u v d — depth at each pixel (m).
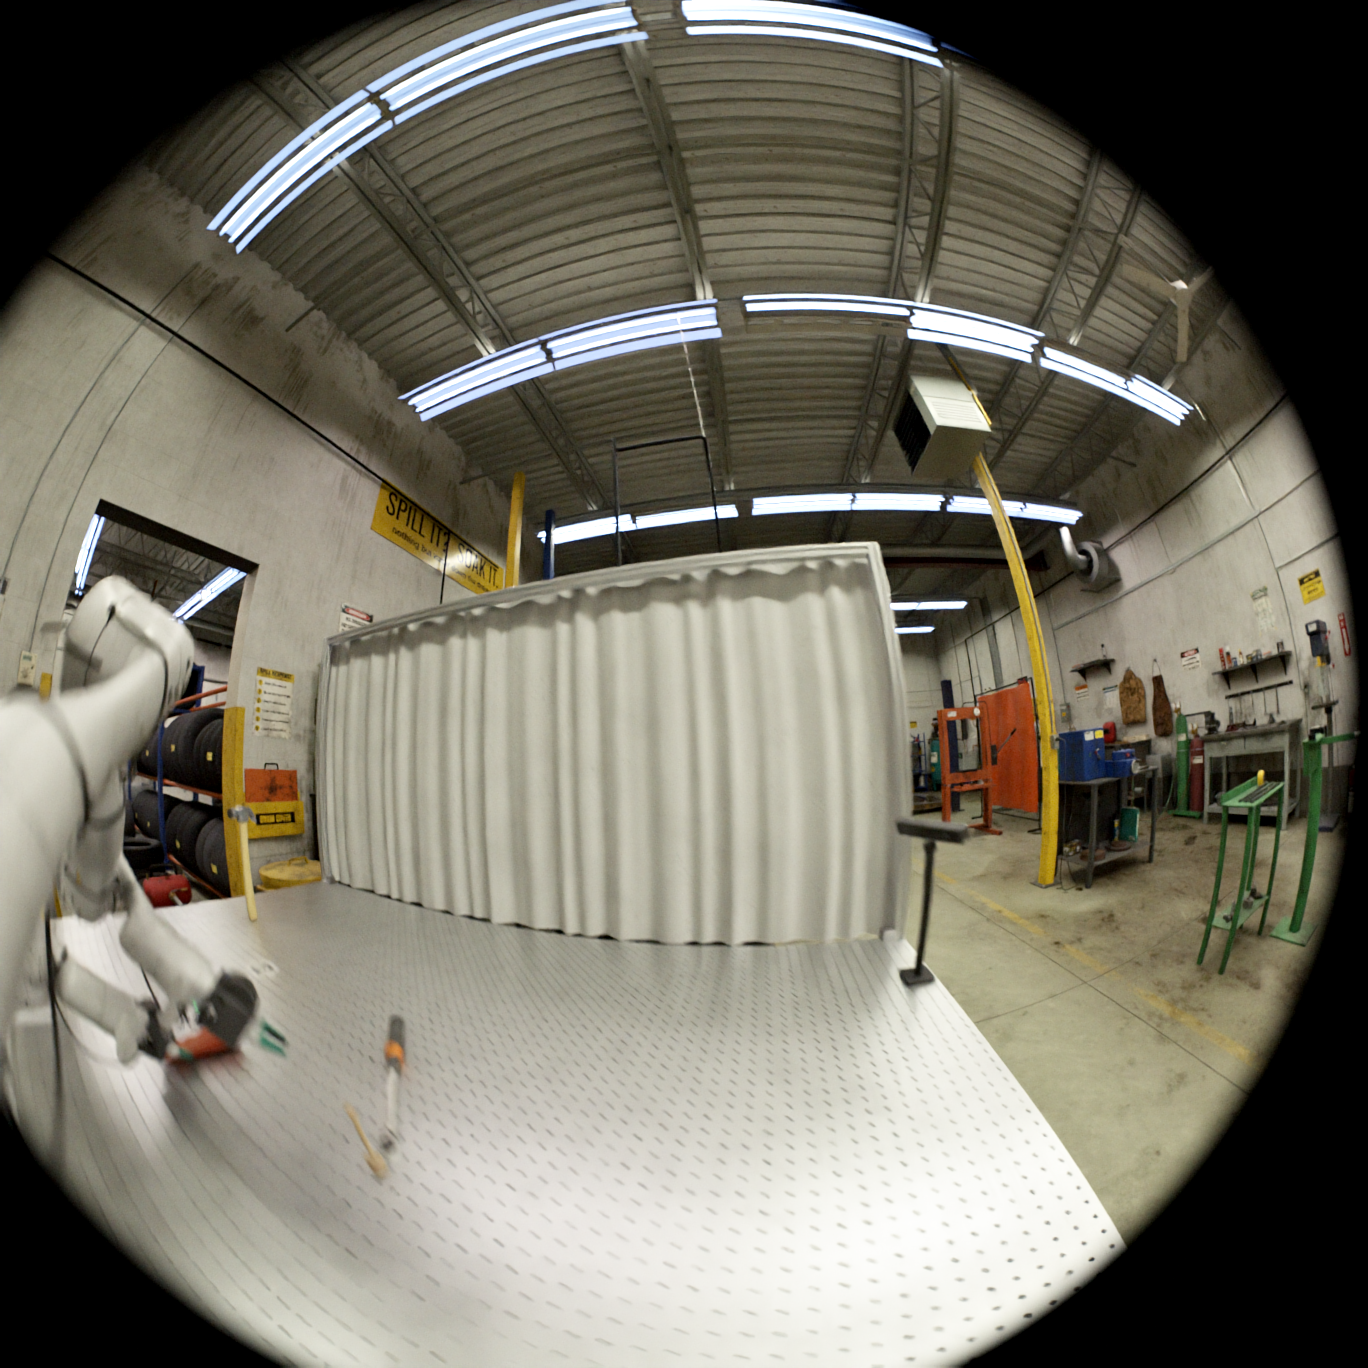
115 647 0.136
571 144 0.902
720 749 0.982
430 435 3.490
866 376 2.840
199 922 0.658
